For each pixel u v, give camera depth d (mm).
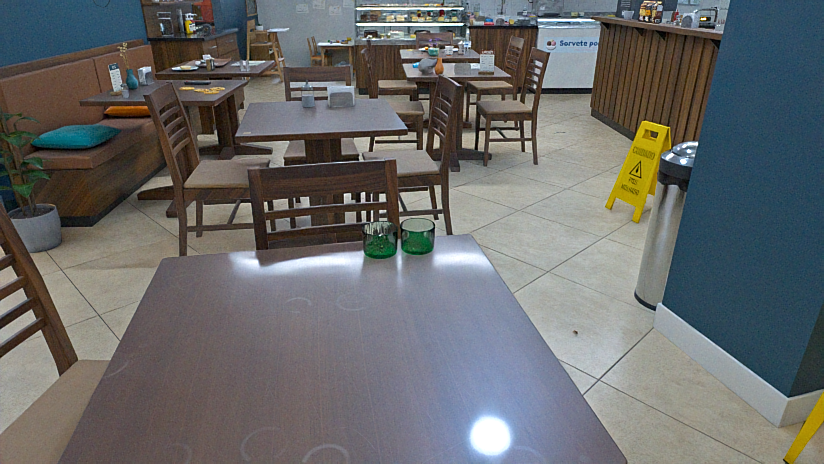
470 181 4109
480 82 5548
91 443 772
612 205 3576
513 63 5479
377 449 763
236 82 3717
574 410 834
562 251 3018
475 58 5045
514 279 2727
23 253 1279
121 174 3590
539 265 2865
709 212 1991
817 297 1634
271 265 1268
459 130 4506
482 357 954
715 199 1957
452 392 871
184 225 2739
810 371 1747
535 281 2708
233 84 3640
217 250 3021
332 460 745
